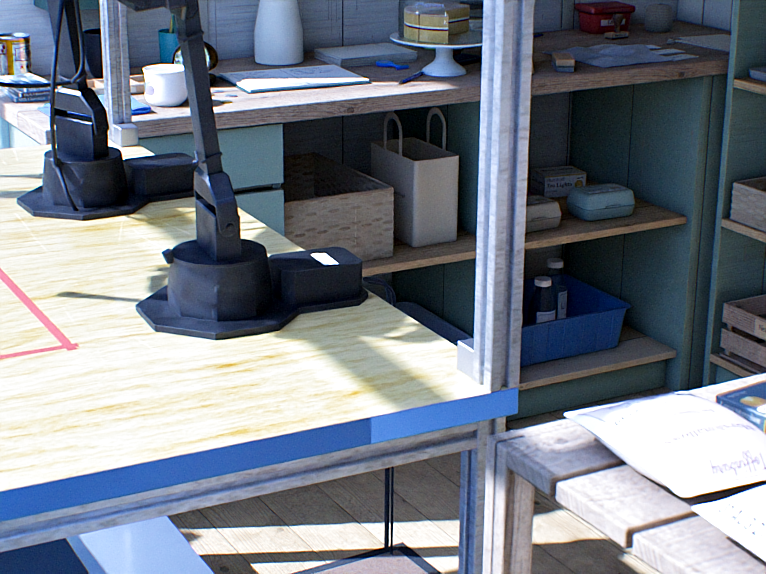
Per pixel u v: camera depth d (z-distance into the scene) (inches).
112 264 85.44
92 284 82.08
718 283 155.28
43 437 63.17
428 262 140.88
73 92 94.49
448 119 149.07
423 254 141.91
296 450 64.21
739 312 152.86
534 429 56.81
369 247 139.45
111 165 95.50
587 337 157.52
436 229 144.52
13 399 66.97
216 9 145.89
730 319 154.20
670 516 50.27
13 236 90.44
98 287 81.60
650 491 51.96
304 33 151.15
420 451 67.75
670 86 154.10
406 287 161.86
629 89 160.02
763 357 150.83
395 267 139.26
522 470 54.44
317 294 78.48
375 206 138.56
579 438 56.07
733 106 149.38
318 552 127.19
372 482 139.84
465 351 69.74
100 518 61.30
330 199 135.94
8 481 59.23
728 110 149.59
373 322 76.71
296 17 144.03
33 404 66.45
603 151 165.63
